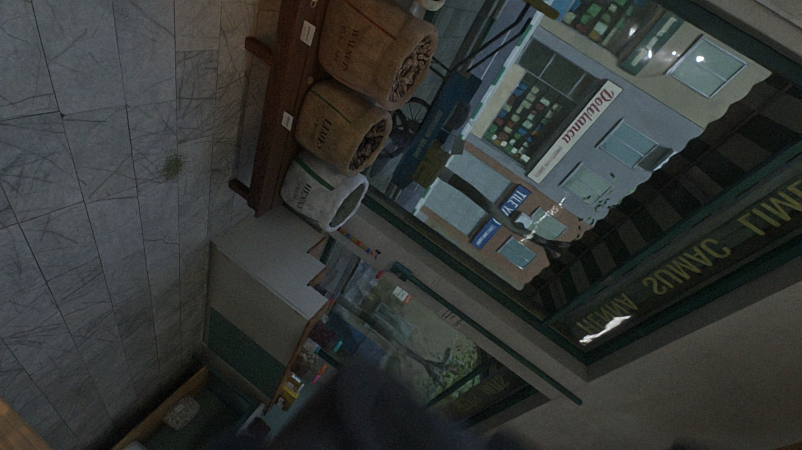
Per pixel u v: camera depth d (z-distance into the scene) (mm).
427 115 2767
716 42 9063
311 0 1198
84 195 1205
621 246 3272
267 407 2975
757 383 1662
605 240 3499
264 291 2053
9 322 1259
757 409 1724
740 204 1622
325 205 1748
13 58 829
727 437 1875
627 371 1953
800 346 1501
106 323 1731
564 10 10215
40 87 911
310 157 1777
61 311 1438
